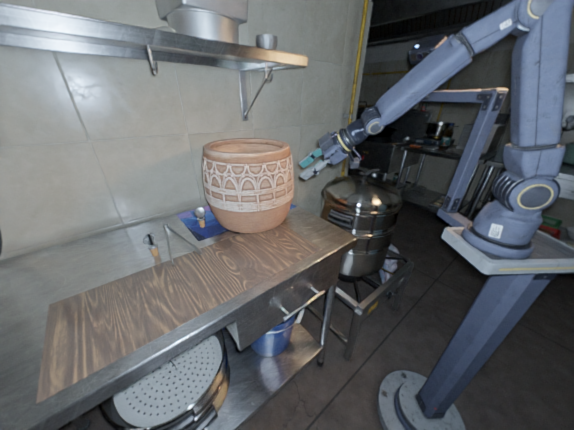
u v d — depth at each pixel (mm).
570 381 1184
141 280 603
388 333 1403
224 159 682
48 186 681
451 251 2182
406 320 1489
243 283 602
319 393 1110
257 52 638
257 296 567
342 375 1184
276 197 763
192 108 849
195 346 947
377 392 1120
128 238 777
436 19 2422
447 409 904
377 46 3128
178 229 836
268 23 908
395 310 1557
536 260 490
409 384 1054
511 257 488
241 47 607
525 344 1359
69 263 657
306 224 890
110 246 734
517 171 452
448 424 927
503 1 2025
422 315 1526
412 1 1939
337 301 1615
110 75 675
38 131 626
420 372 1206
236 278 618
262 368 1020
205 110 881
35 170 651
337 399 1090
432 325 1460
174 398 785
